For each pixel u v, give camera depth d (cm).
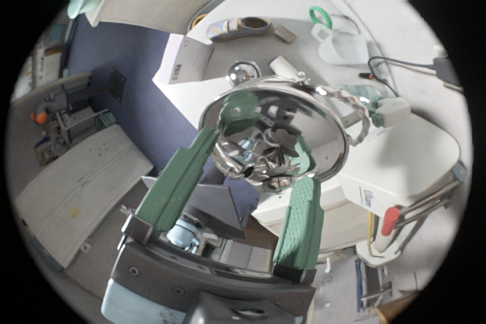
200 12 54.9
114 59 105.9
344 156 7.7
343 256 73.9
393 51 10.7
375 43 14.0
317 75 27.6
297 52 25.7
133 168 159.1
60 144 90.7
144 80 118.9
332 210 38.1
